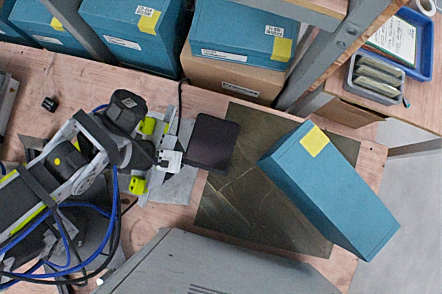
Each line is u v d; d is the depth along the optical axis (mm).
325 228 650
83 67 800
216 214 768
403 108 692
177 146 644
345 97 697
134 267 396
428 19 678
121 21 627
